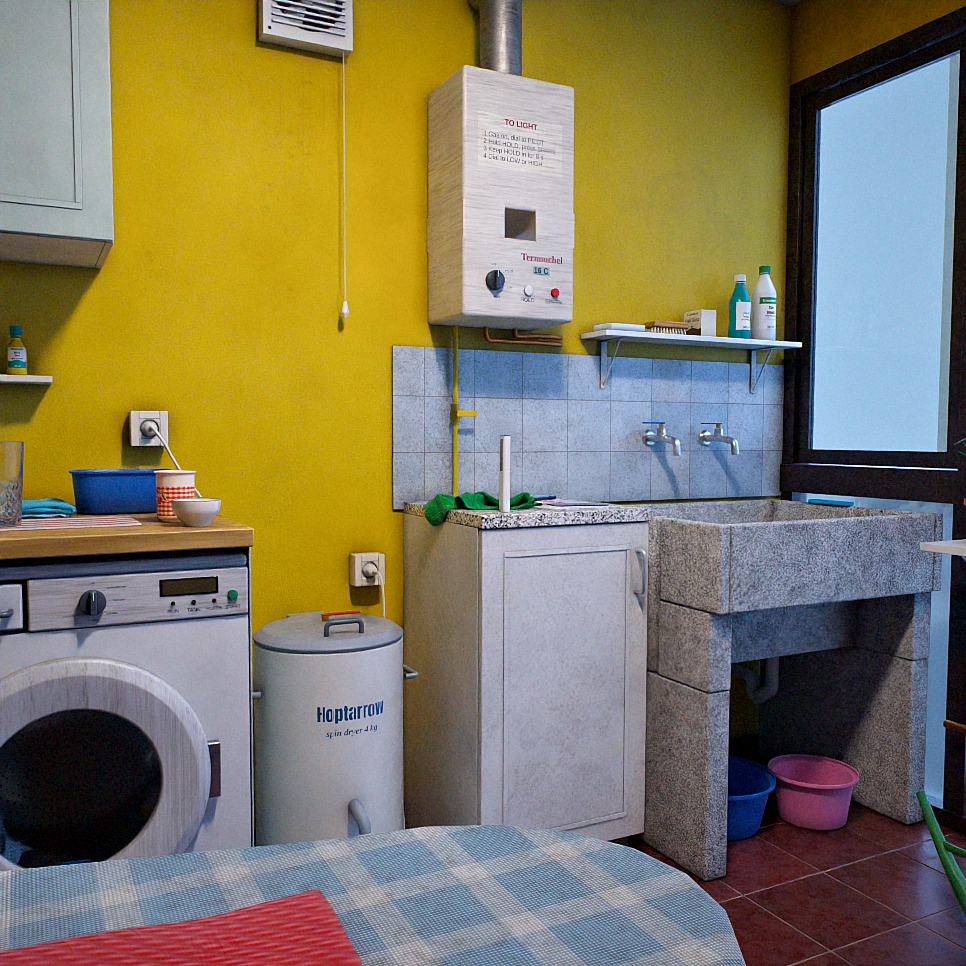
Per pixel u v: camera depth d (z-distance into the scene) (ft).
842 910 6.694
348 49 7.297
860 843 7.799
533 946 1.075
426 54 7.775
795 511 9.378
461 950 1.066
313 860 1.291
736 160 9.362
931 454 8.300
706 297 9.285
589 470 8.727
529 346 8.386
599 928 1.114
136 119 6.773
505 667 6.705
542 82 7.474
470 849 1.327
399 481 7.851
